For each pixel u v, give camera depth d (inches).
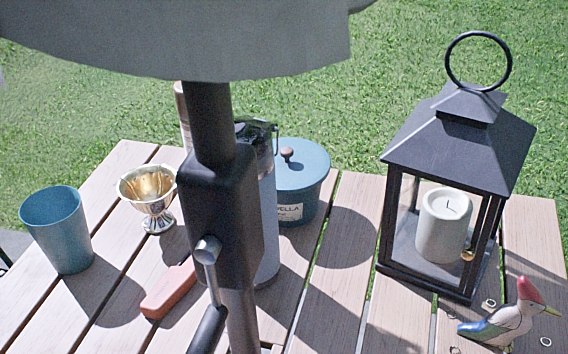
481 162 23.24
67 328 28.20
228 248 19.16
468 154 23.51
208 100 16.15
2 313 29.15
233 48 10.14
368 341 26.77
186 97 16.37
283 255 31.48
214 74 10.30
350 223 33.28
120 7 9.54
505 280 29.50
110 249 32.50
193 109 16.45
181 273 29.59
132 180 32.83
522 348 26.07
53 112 100.45
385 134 90.53
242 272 19.99
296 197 31.21
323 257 31.22
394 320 27.65
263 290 29.55
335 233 32.68
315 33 10.85
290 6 10.14
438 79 103.37
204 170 17.64
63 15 9.93
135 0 9.47
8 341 27.81
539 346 26.11
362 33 121.89
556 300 28.14
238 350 24.83
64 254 29.63
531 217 32.95
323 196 35.35
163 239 32.96
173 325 28.04
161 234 33.30
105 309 29.04
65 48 10.33
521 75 103.57
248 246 19.61
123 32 9.81
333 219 33.63
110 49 10.09
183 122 33.76
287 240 32.41
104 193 36.62
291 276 30.23
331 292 29.23
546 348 26.00
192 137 17.44
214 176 17.45
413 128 25.17
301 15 10.41
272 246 27.87
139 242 32.87
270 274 28.98
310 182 30.58
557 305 27.89
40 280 30.85
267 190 25.29
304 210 32.37
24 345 27.51
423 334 26.93
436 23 124.28
